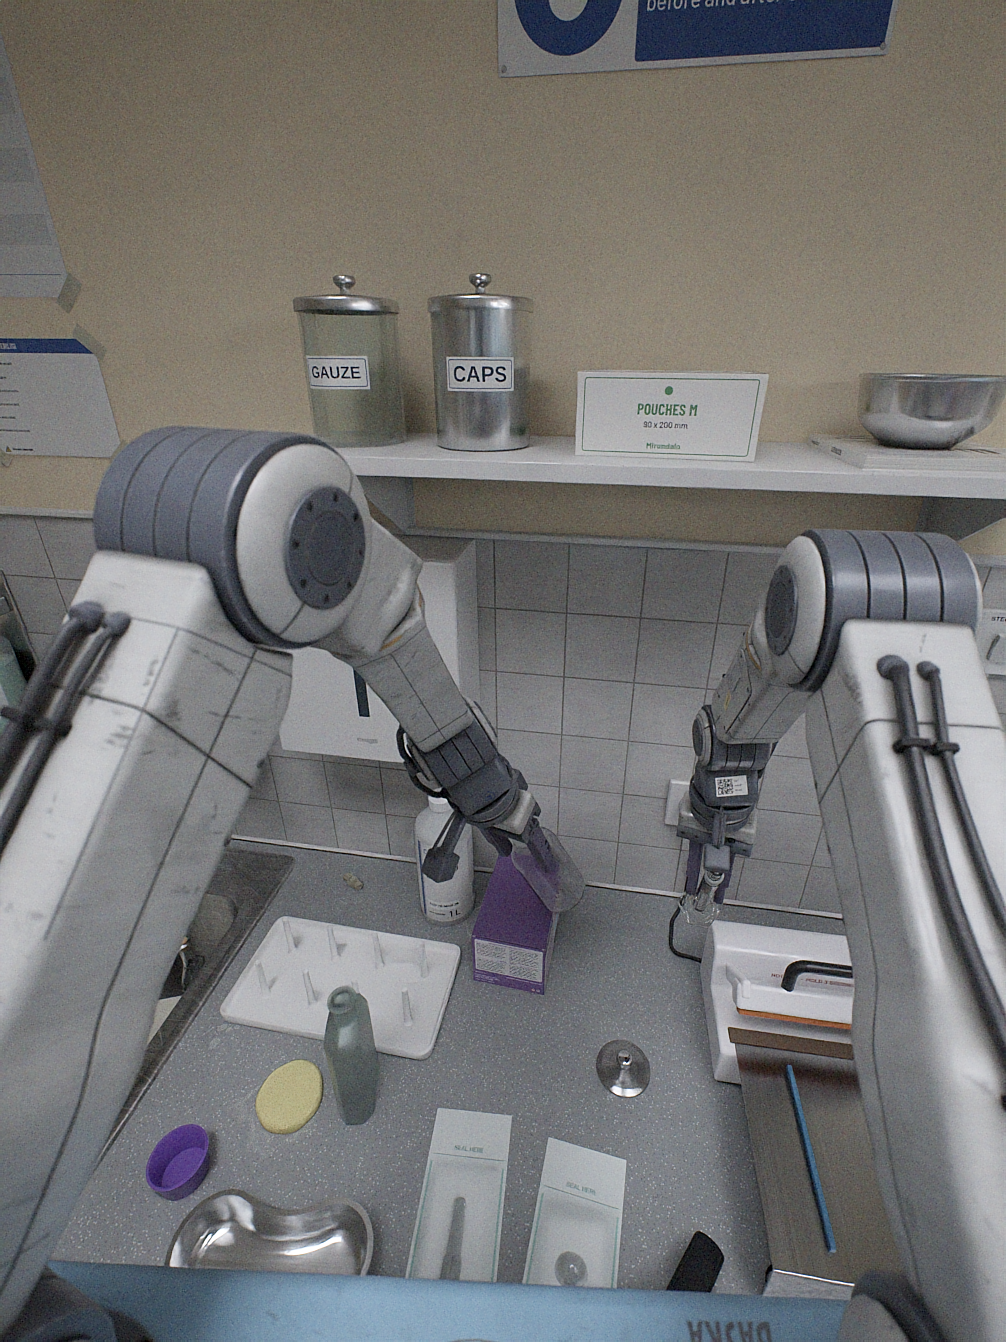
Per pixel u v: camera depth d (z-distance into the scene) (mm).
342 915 963
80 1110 195
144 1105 718
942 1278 183
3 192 706
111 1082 205
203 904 1012
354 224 663
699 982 864
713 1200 641
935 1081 192
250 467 223
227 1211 619
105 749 201
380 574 325
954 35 527
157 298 731
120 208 694
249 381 756
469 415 586
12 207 712
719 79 564
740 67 558
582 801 950
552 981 864
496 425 592
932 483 502
